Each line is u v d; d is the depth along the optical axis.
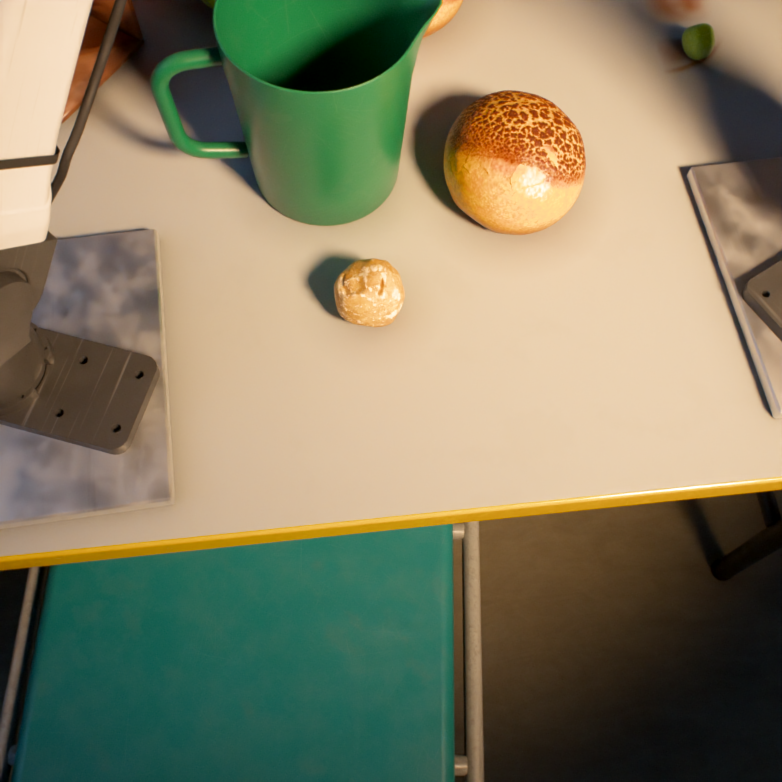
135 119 0.717
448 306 0.654
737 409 0.626
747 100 0.743
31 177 0.474
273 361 0.632
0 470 0.580
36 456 0.585
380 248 0.673
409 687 0.811
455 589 1.308
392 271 0.623
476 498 0.594
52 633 0.822
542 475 0.602
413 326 0.646
